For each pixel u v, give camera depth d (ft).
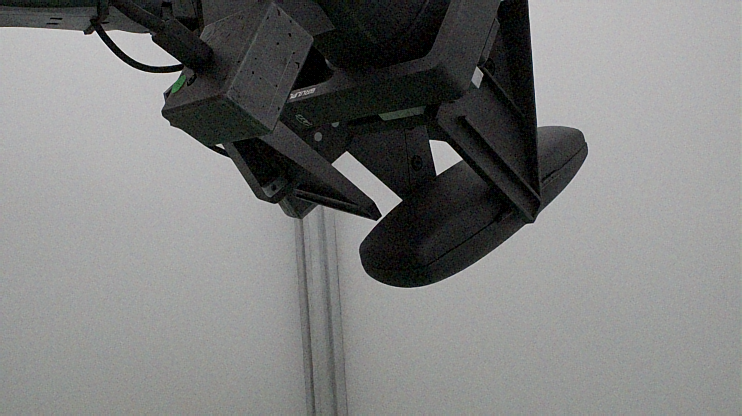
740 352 1.496
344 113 0.973
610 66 1.742
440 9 0.915
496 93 0.996
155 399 2.613
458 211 0.980
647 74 1.655
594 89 1.787
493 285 2.142
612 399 1.787
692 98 1.561
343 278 2.901
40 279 2.412
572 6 1.832
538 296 1.987
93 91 2.540
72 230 2.478
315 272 2.871
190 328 2.701
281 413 2.898
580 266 1.854
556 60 1.887
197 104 0.745
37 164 2.423
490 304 2.157
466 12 0.847
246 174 1.384
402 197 1.134
